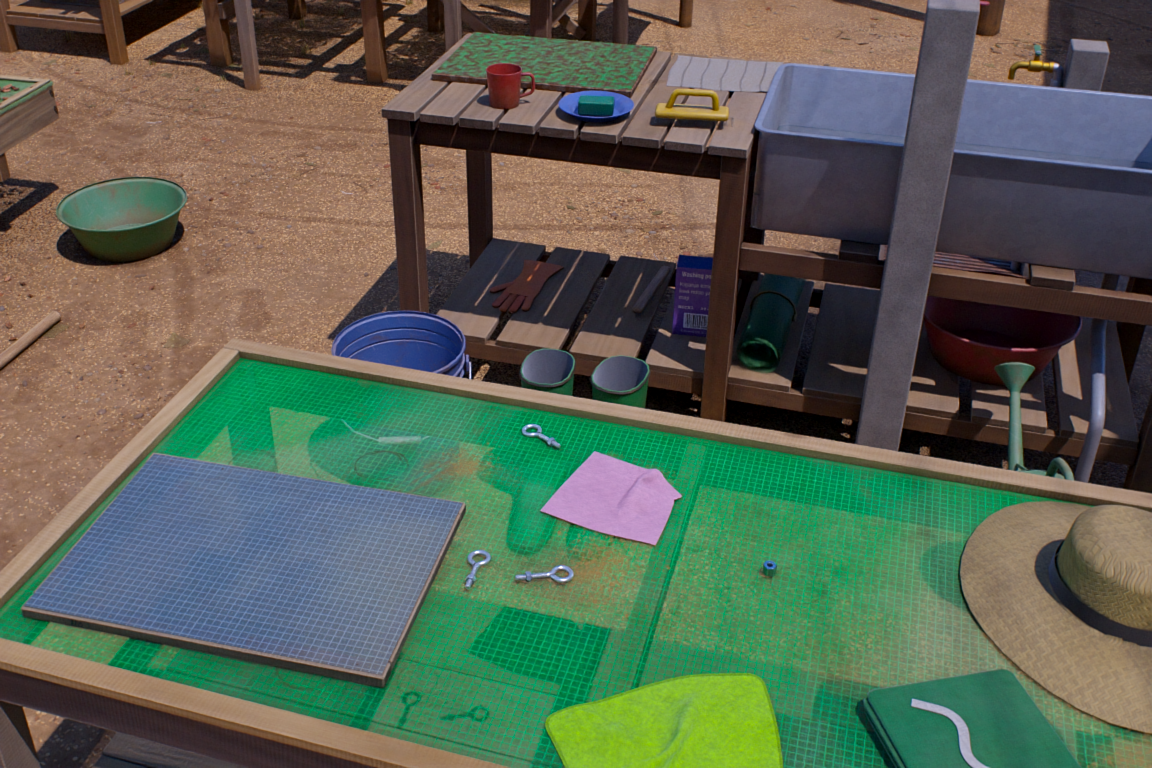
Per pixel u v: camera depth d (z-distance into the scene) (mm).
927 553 1764
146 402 3317
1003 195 2689
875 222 2808
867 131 3184
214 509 1822
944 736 1446
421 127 2986
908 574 1727
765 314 3130
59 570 1710
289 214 4323
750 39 5999
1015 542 1751
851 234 2840
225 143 4888
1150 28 6120
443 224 4249
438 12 6064
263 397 2113
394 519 1801
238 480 1882
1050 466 2483
